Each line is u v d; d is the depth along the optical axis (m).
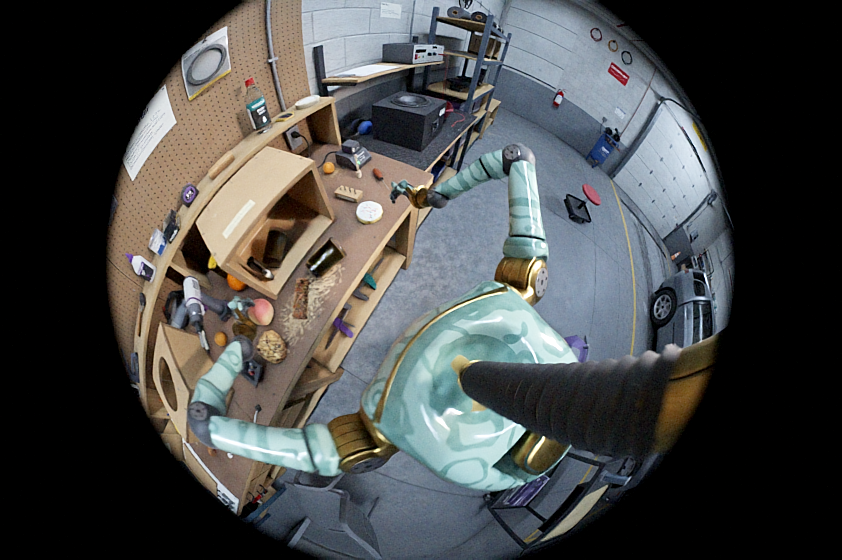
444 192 0.434
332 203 0.671
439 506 0.665
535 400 0.071
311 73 0.533
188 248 0.400
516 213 0.303
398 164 0.790
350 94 0.845
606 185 2.757
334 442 0.159
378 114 0.809
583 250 1.826
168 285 0.306
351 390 1.104
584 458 0.391
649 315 1.547
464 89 1.355
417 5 0.507
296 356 0.445
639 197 2.654
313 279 0.546
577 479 0.603
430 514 0.606
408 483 0.792
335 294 0.536
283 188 0.364
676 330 0.811
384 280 1.215
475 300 0.236
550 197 2.122
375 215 0.639
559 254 1.747
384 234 0.634
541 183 2.221
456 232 1.709
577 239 1.883
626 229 2.243
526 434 0.147
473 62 2.017
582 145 3.006
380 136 0.933
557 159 2.670
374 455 0.155
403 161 0.890
